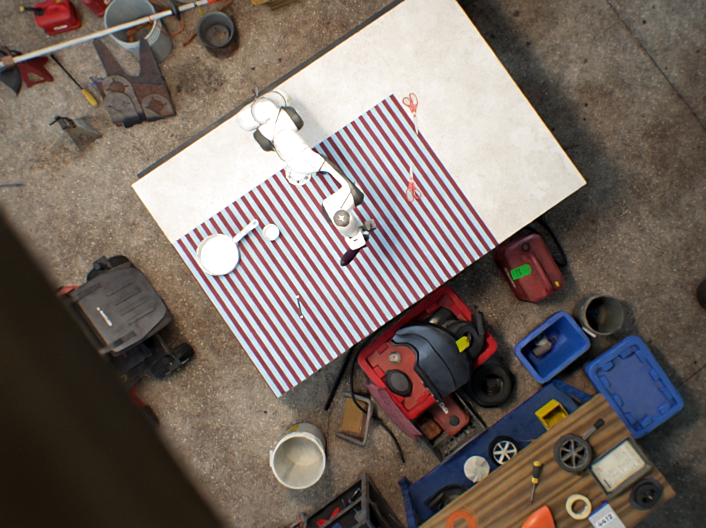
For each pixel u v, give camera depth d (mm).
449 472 3610
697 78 3915
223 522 258
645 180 3886
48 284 258
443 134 3116
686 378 3829
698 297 3812
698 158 3892
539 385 3830
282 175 3108
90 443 209
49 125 3913
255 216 3099
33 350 215
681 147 3895
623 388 3580
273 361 3066
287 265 3088
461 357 3293
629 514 2959
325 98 3126
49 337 230
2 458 167
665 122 3903
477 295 3856
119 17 3707
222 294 3082
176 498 236
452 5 3146
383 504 3677
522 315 3850
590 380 3586
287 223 3097
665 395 3553
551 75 3918
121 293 3148
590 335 3843
